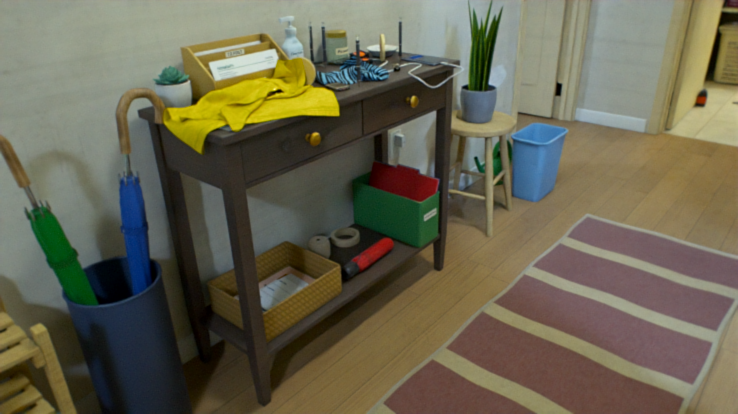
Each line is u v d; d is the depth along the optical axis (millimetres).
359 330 1830
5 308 1265
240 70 1441
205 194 1606
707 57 3889
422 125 2379
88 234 1368
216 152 1225
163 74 1319
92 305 1254
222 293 1575
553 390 1569
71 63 1232
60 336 1384
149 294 1269
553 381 1600
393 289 2036
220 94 1316
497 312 1888
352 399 1561
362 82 1560
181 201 1474
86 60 1255
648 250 2232
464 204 2652
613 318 1851
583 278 2065
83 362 1451
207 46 1447
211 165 1269
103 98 1307
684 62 3350
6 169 1189
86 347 1272
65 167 1283
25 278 1281
